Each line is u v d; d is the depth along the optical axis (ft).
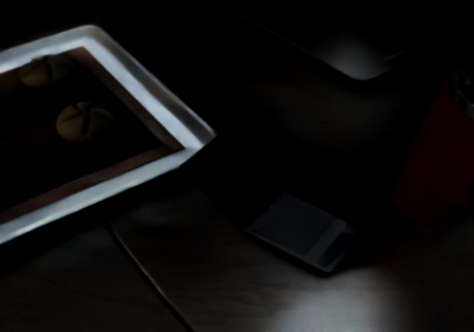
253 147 1.597
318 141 1.638
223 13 2.125
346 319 1.230
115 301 1.213
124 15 2.069
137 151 1.526
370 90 1.839
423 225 1.371
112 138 1.481
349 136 1.665
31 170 1.444
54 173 1.444
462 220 1.353
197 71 1.834
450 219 1.311
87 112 1.464
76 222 1.358
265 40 2.004
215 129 1.638
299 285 1.286
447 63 2.013
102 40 1.879
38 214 1.353
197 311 1.215
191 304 1.227
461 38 2.166
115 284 1.244
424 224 1.364
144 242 1.335
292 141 1.628
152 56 1.879
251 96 1.761
